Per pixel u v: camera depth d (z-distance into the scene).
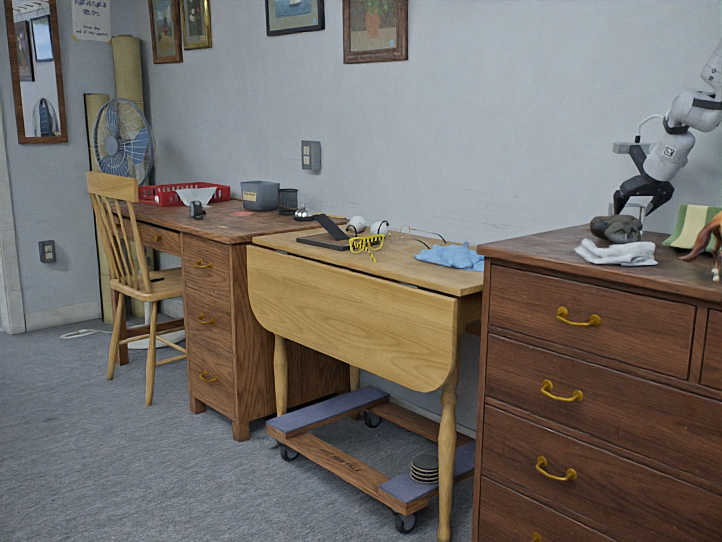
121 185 2.618
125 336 3.239
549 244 1.630
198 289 2.567
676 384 1.337
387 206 2.559
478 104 2.185
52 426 2.636
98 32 3.711
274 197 2.898
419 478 1.966
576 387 1.502
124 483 2.240
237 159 3.265
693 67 1.692
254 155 3.155
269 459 2.397
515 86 2.075
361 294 1.924
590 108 1.907
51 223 3.724
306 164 2.804
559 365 1.526
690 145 1.544
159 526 2.012
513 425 1.647
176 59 3.507
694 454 1.329
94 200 2.819
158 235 2.743
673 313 1.319
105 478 2.270
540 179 2.058
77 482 2.245
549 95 1.995
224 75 3.241
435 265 1.935
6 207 3.551
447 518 1.909
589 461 1.505
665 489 1.384
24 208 3.621
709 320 1.271
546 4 1.959
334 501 2.143
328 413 2.420
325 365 2.721
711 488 1.316
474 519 1.788
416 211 2.454
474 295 1.824
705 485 1.324
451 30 2.221
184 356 2.900
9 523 2.023
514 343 1.609
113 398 2.890
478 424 1.729
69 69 3.649
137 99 3.744
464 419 2.430
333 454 2.191
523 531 1.672
